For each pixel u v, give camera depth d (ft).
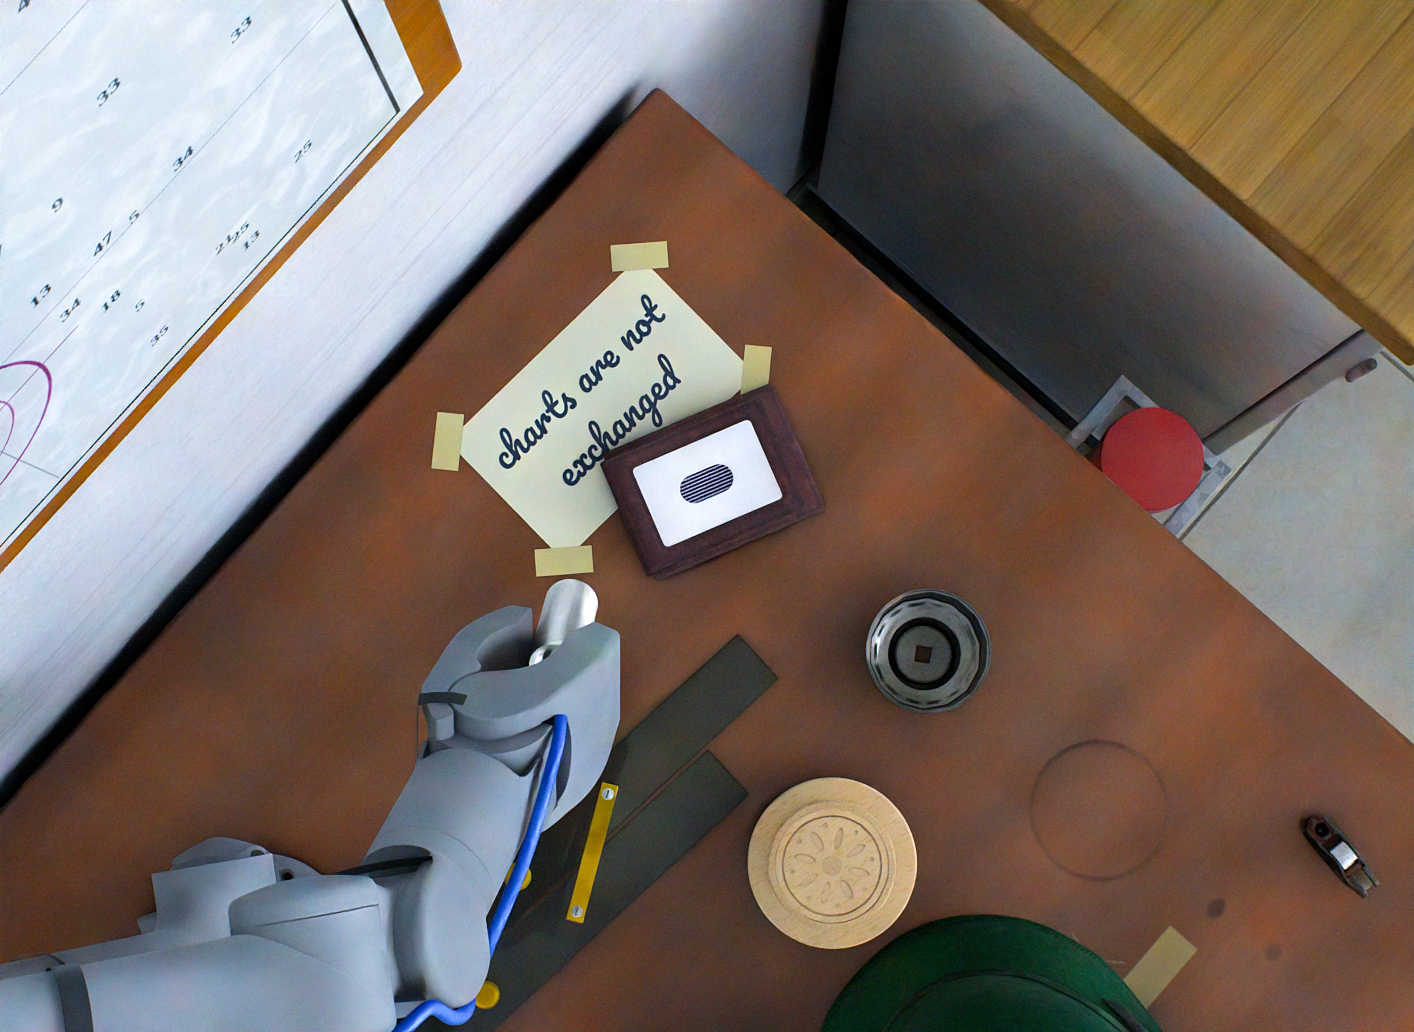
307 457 4.832
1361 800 4.624
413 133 3.843
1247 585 7.624
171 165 2.870
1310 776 4.630
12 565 3.753
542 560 4.683
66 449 3.311
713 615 4.671
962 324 7.572
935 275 7.147
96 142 2.639
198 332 3.417
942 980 4.433
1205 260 5.213
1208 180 4.795
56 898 4.627
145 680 4.668
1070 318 6.424
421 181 4.077
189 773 4.649
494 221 4.693
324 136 3.251
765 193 4.756
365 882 3.431
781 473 4.664
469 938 3.632
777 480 4.662
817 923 4.412
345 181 3.475
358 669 4.667
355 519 4.697
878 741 4.644
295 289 3.929
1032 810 4.628
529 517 4.693
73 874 4.631
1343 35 4.778
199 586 4.871
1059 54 4.831
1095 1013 4.375
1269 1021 4.583
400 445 4.711
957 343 7.713
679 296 4.736
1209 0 4.788
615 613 4.673
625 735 4.649
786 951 4.604
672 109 4.775
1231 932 4.601
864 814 4.427
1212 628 4.660
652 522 4.656
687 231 4.750
